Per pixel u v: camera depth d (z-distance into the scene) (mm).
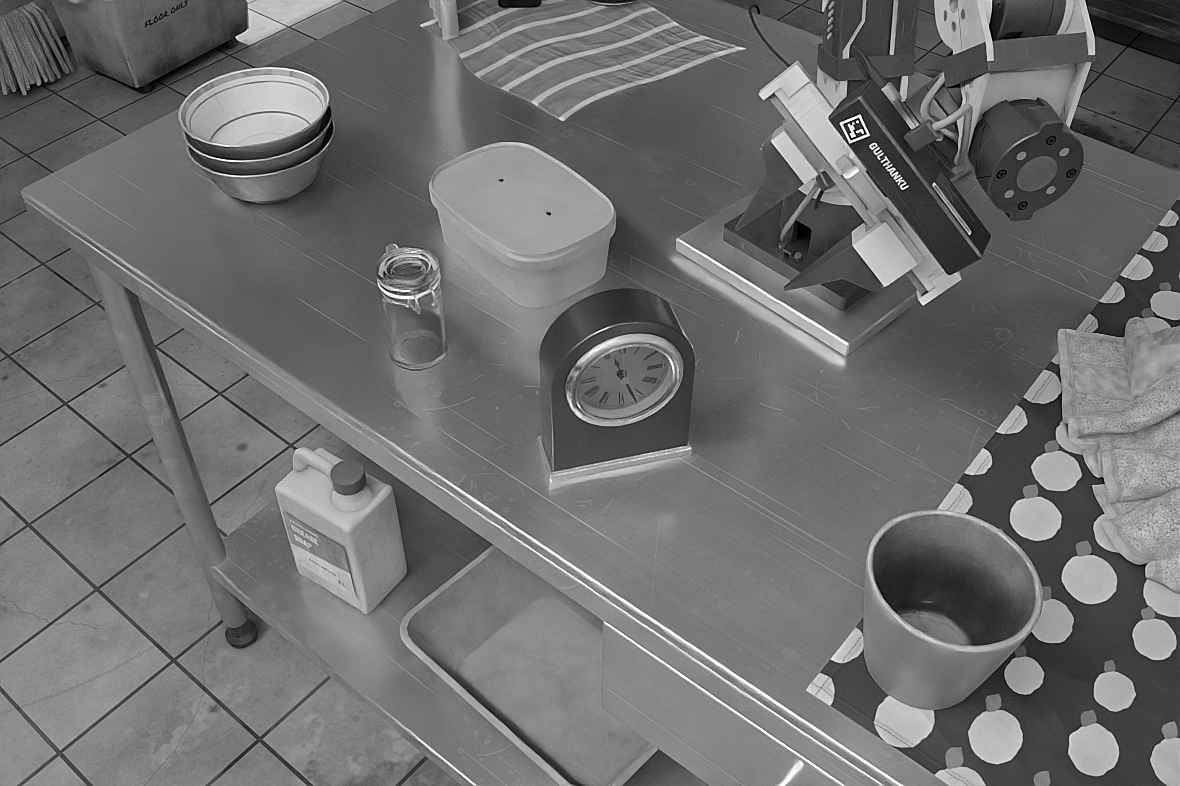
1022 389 961
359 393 953
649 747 1280
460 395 952
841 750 730
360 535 1425
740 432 924
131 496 1933
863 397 953
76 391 2111
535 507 868
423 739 1405
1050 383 965
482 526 885
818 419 935
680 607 805
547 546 842
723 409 942
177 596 1790
